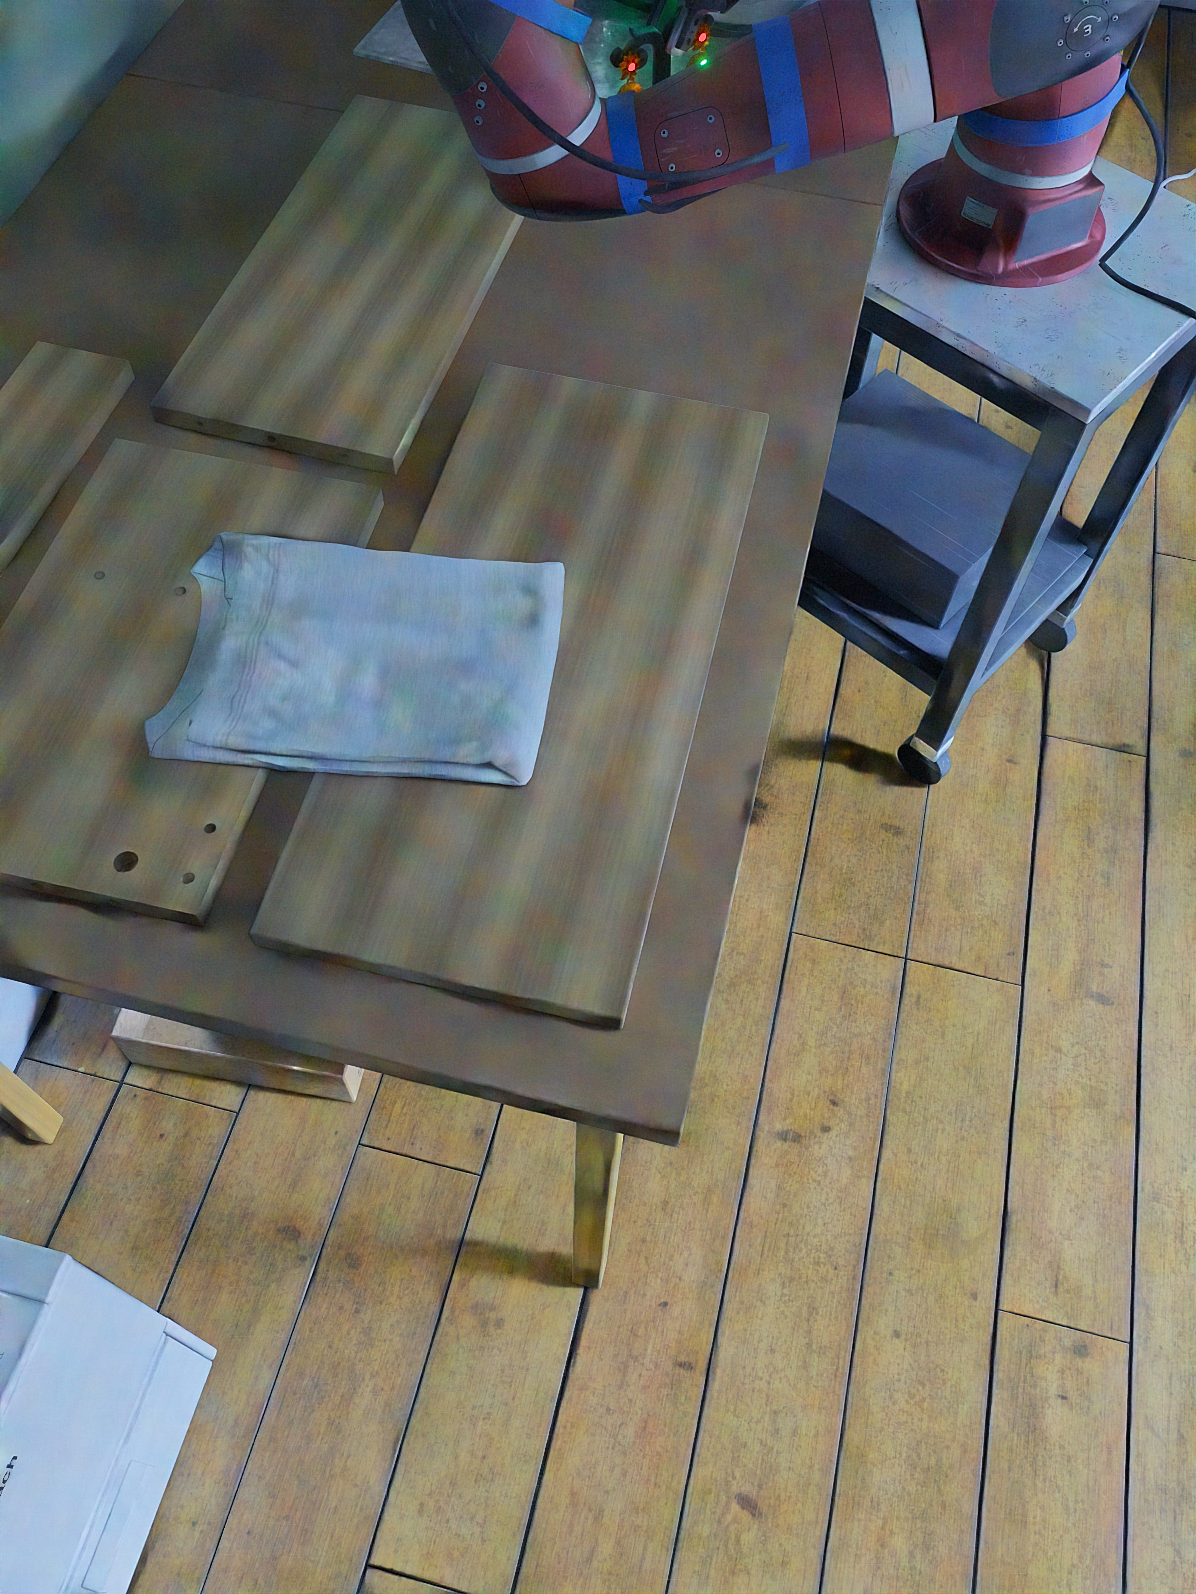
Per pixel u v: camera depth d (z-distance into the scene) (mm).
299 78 1255
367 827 800
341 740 820
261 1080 1466
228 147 1193
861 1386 1338
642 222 1153
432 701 834
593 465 968
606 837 801
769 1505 1279
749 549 953
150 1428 1172
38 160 1200
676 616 895
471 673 842
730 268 1123
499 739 807
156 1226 1401
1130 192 1336
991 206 1222
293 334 1035
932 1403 1332
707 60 969
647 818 809
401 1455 1293
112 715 838
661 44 1140
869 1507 1281
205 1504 1265
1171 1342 1370
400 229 1109
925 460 1597
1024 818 1705
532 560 918
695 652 879
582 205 1001
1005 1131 1484
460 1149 1454
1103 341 1212
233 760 815
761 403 1035
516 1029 753
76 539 915
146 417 1006
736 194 1178
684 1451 1302
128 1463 1136
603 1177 992
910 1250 1411
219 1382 1322
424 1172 1440
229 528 925
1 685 848
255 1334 1347
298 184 1138
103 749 824
